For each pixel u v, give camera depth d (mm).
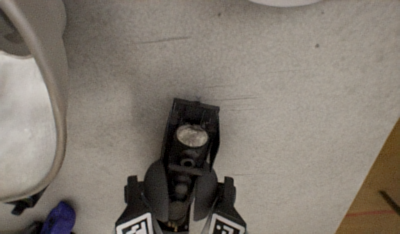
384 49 126
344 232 1647
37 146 102
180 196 148
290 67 137
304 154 179
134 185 135
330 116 156
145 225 117
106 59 141
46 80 55
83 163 203
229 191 135
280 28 123
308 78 140
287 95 148
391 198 1365
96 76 149
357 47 126
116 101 160
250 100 152
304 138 169
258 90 147
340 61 132
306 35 125
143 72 145
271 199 217
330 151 175
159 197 132
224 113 160
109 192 227
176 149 127
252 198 218
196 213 135
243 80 144
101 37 133
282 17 120
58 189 231
